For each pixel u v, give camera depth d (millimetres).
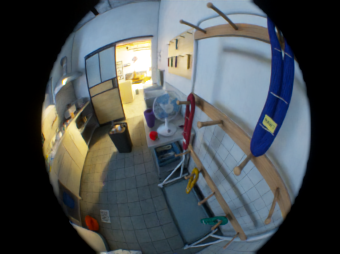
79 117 1446
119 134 1243
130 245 349
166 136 861
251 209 278
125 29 1056
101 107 1848
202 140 836
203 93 690
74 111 939
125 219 658
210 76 560
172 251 399
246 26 77
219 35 192
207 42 454
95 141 1633
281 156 157
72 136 759
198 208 809
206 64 556
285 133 140
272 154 217
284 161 132
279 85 58
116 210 714
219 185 653
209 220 379
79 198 440
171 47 987
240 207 386
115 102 2015
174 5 509
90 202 580
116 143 1338
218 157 645
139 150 1620
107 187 938
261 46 135
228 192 538
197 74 695
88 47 713
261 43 124
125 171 1245
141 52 5589
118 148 1419
